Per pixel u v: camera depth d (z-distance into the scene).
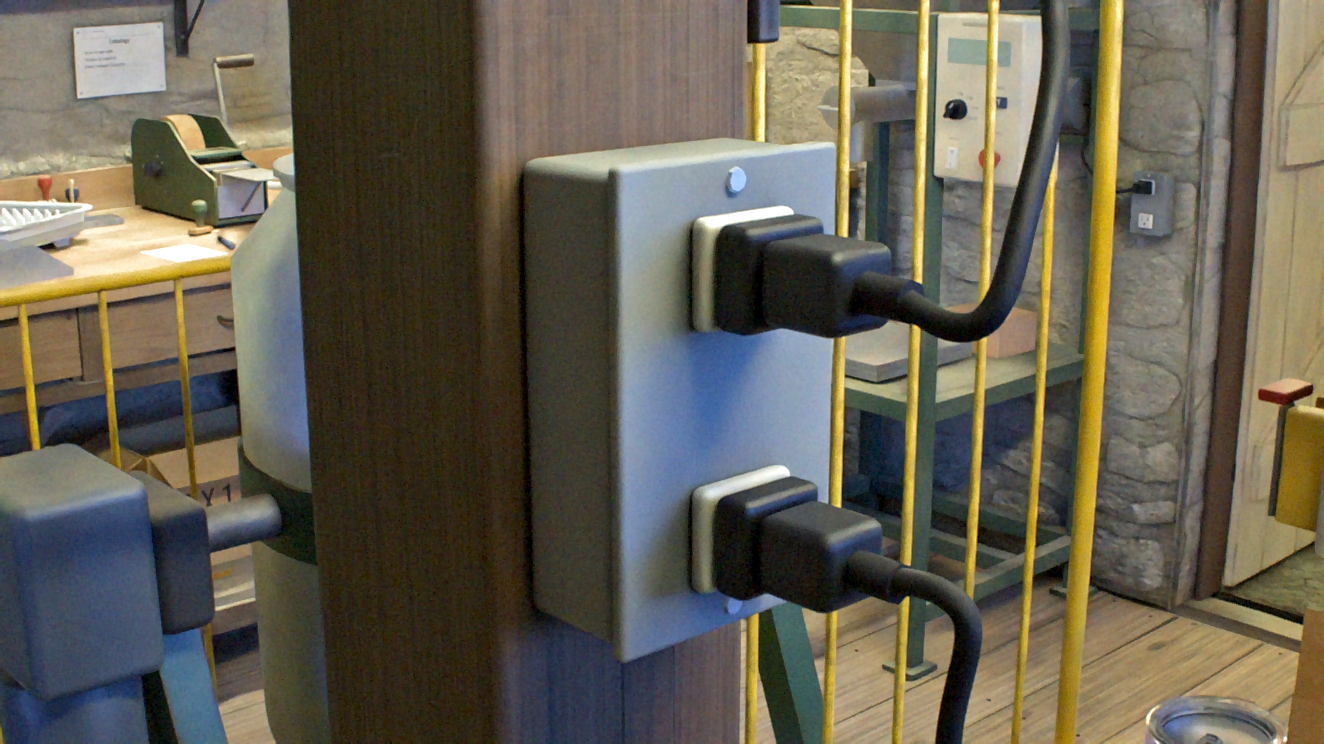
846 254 0.397
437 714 0.490
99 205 3.469
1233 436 3.583
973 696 3.183
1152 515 3.567
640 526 0.429
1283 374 3.638
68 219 3.010
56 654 1.118
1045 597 3.666
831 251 0.396
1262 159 3.426
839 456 1.112
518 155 0.433
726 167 0.425
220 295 2.951
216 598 3.090
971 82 2.917
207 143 3.432
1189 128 3.337
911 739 3.012
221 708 3.123
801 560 0.418
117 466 1.649
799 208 0.447
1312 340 3.713
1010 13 3.099
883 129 3.857
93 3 3.395
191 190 3.268
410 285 0.459
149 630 1.166
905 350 3.387
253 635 3.464
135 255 2.950
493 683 0.465
